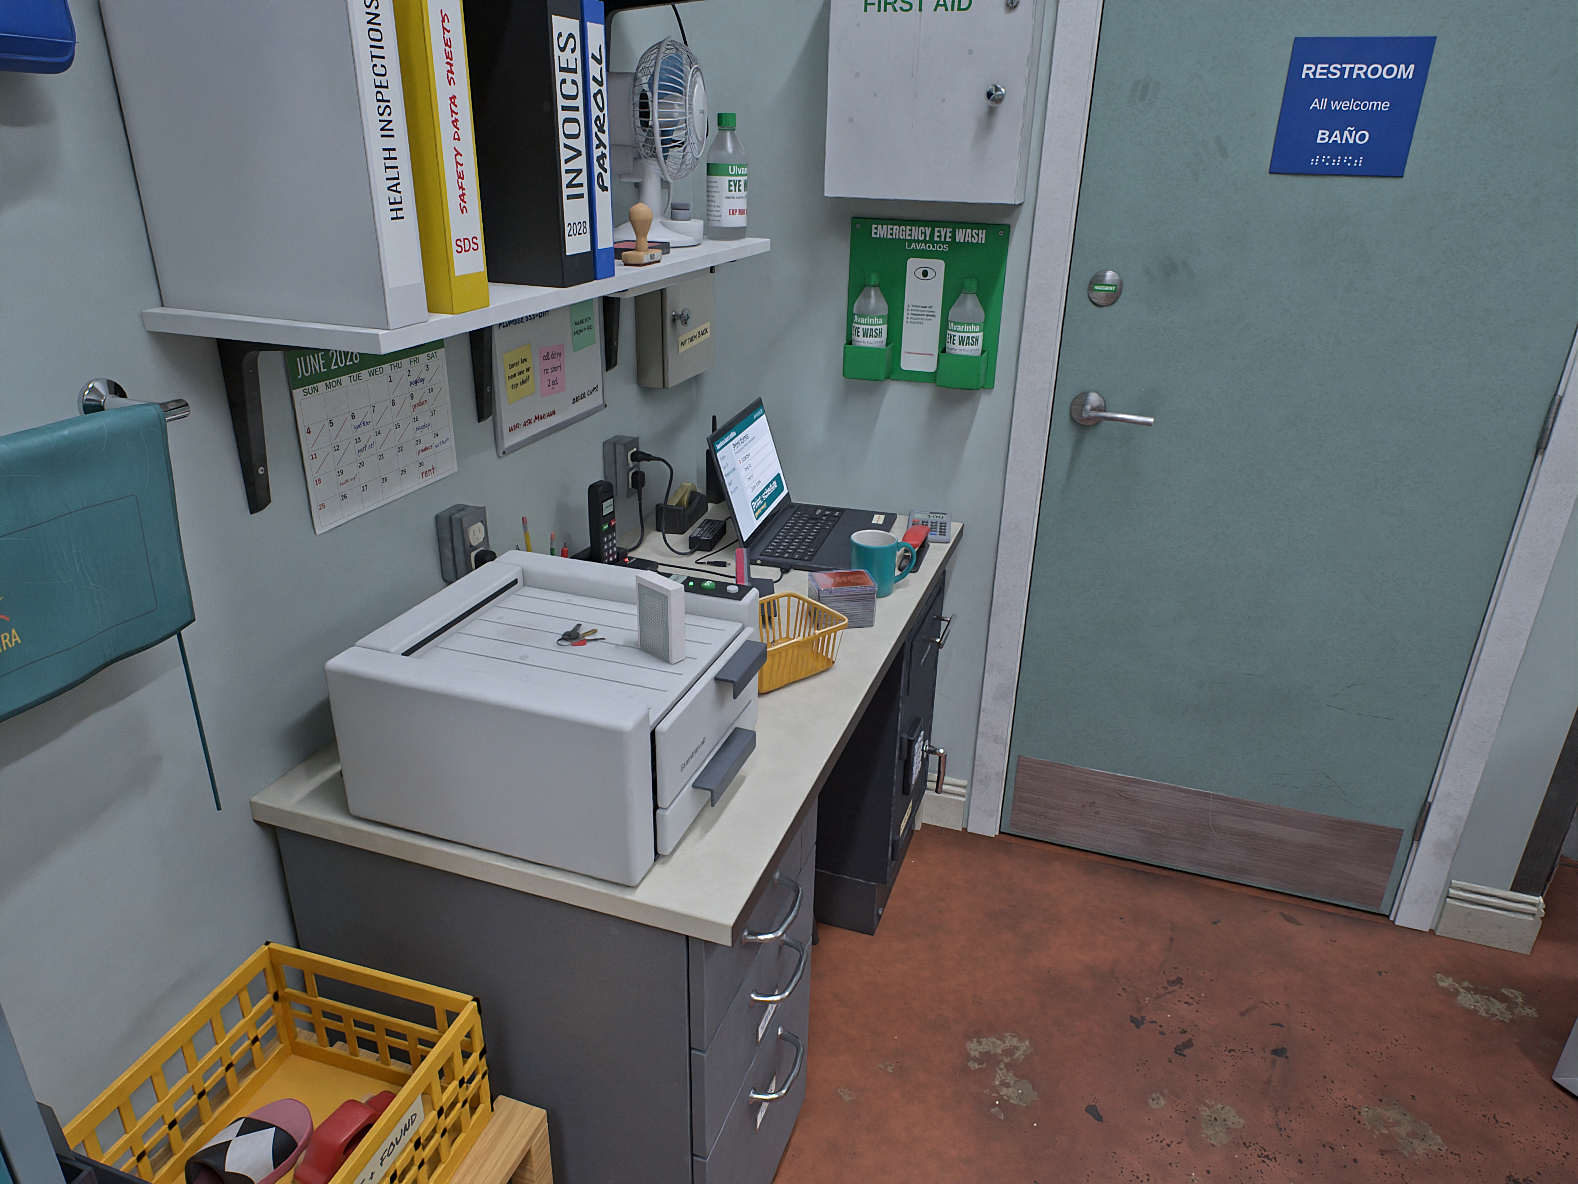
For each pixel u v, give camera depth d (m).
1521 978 2.042
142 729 1.069
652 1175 1.250
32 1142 0.492
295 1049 1.232
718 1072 1.201
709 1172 1.228
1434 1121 1.739
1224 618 2.064
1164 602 2.091
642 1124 1.220
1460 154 1.667
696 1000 1.117
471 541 1.477
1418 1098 1.780
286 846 1.244
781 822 1.198
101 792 1.035
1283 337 1.846
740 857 1.139
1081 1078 1.802
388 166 0.896
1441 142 1.669
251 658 1.191
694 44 1.987
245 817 1.219
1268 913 2.197
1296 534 1.962
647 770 1.057
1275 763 2.141
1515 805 2.016
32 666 0.855
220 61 0.889
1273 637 2.047
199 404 1.074
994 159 1.771
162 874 1.120
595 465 1.885
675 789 1.105
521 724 1.042
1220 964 2.058
